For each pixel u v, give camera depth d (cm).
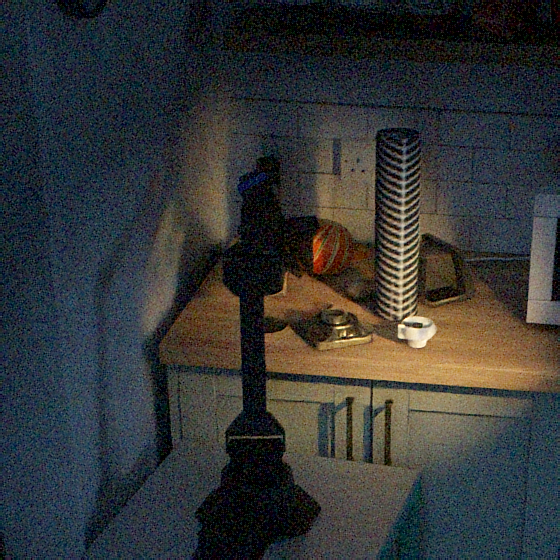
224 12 298.5
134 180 258.0
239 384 275.6
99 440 250.8
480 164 306.6
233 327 276.7
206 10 295.5
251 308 240.6
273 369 268.6
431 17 276.6
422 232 315.8
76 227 230.5
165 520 252.4
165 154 275.5
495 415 271.8
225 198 318.6
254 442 247.9
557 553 285.1
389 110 303.4
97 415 248.6
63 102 220.3
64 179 223.5
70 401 234.6
